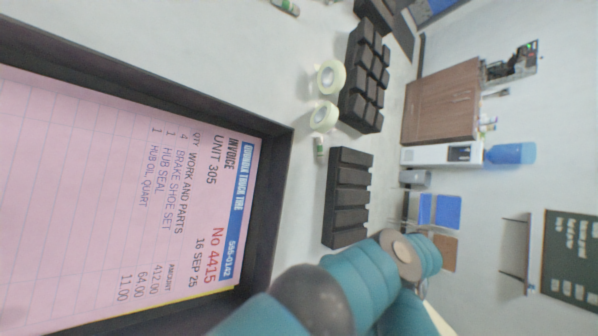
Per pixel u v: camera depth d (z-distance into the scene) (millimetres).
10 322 124
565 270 1624
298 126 292
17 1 127
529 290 1703
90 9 148
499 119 2159
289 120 280
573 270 1592
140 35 168
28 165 126
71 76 141
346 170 319
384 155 2479
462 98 2152
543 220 1776
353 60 336
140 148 163
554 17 1936
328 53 330
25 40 110
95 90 149
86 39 148
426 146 2485
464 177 2342
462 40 2626
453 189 2417
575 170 1675
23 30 100
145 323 171
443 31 2869
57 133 134
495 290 1958
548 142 1830
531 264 1791
